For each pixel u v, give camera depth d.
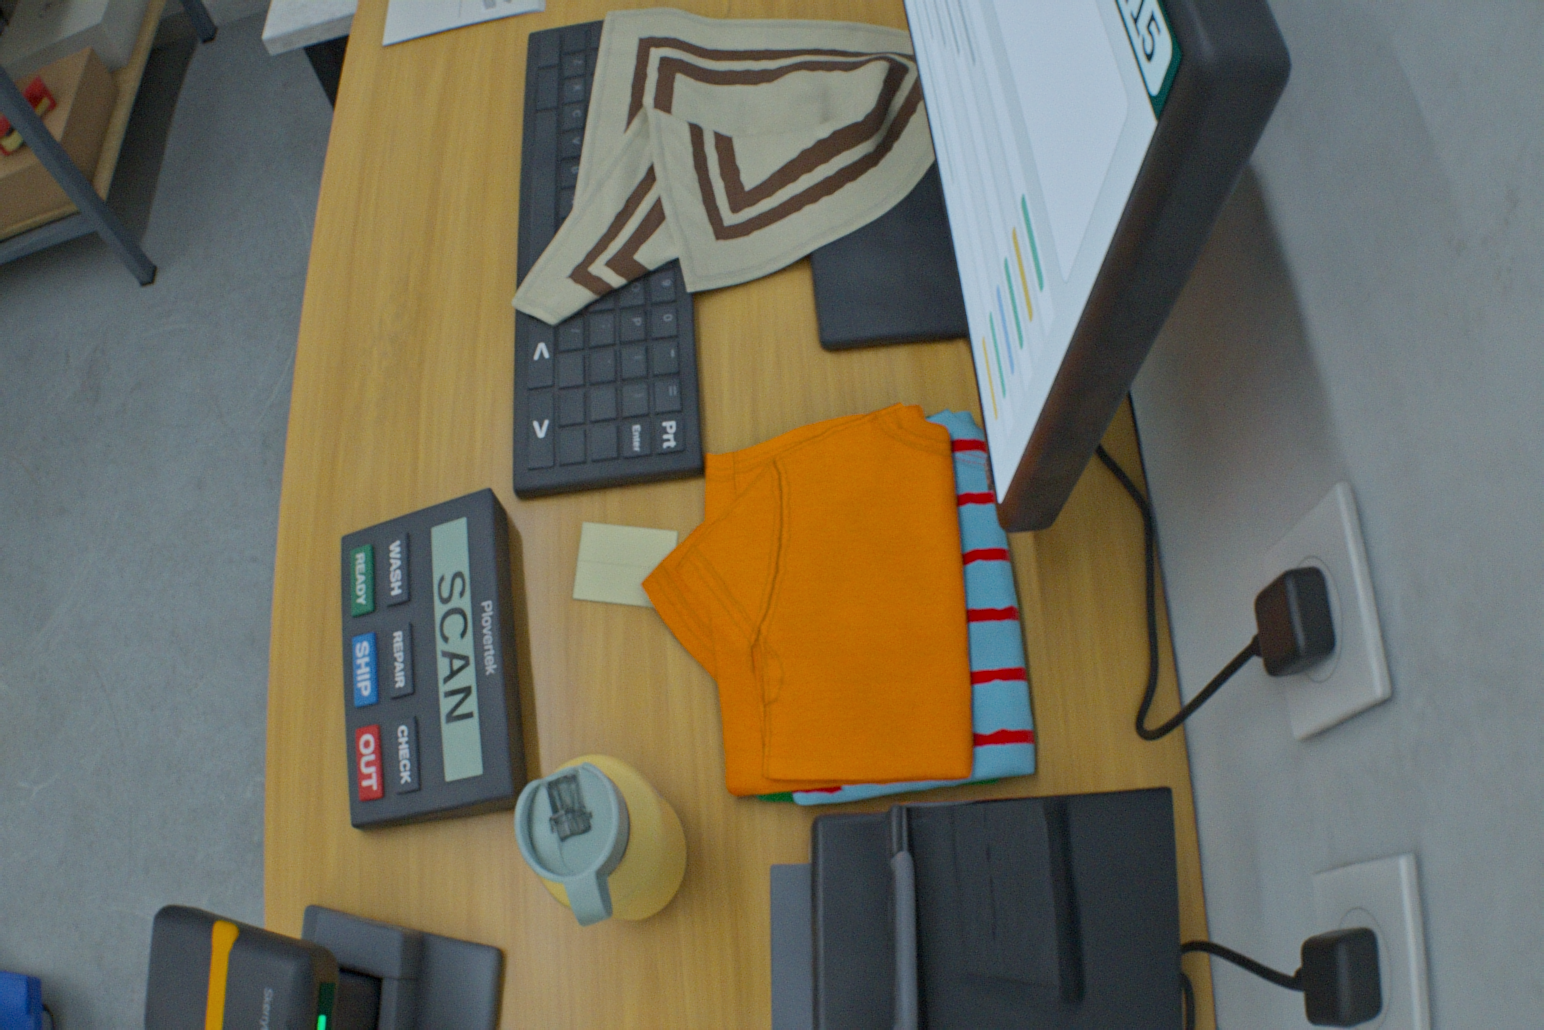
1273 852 0.482
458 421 0.668
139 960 1.399
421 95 0.757
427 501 0.652
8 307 1.800
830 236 0.688
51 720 1.521
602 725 0.607
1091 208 0.329
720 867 0.581
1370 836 0.383
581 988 0.561
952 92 0.519
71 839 1.458
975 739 0.574
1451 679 0.322
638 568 0.634
